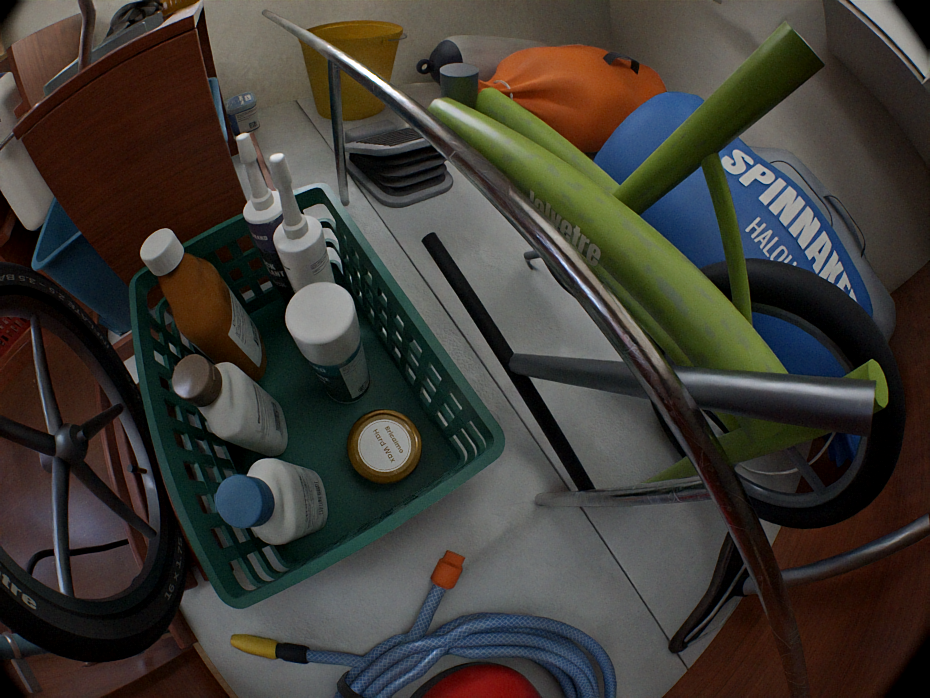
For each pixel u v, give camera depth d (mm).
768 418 120
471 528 388
